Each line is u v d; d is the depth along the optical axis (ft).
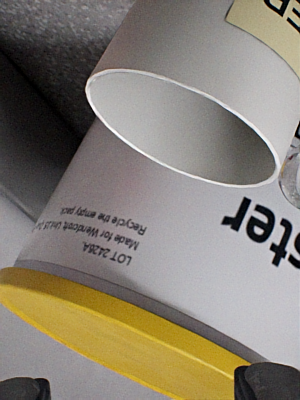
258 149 0.876
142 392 2.256
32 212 1.684
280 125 0.759
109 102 0.870
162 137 0.911
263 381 0.527
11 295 1.223
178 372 1.189
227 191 1.079
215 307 1.035
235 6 0.745
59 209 1.165
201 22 0.741
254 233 1.070
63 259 1.092
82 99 1.571
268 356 1.058
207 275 1.043
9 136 1.584
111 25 1.265
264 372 0.537
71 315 1.145
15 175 1.620
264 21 0.748
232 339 1.035
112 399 2.141
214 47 0.731
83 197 1.138
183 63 0.726
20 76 1.574
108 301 1.020
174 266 1.043
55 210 1.174
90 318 1.097
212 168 0.898
